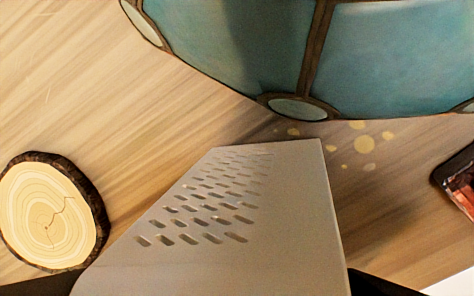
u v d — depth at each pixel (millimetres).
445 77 106
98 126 171
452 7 89
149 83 163
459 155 143
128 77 164
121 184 175
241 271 58
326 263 57
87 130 172
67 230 175
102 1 159
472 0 88
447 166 143
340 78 111
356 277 87
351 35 98
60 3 162
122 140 170
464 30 93
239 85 136
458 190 135
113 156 172
